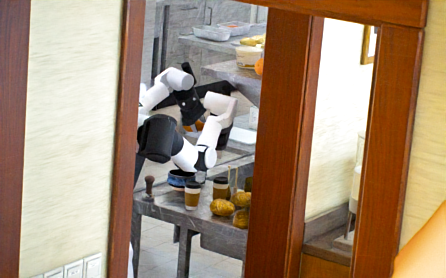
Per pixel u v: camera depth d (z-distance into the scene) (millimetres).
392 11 2339
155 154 4438
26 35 3083
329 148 4840
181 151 4558
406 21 2326
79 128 3568
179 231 5646
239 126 9093
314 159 4759
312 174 4770
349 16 2401
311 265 4770
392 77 2360
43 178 3483
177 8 10260
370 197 2427
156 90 5046
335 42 4707
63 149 3529
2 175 3115
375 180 2415
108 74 3626
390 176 2396
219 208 5074
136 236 5270
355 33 4823
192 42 8550
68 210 3603
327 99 4746
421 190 2389
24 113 3135
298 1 2447
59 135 3502
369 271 2455
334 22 4669
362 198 2440
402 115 2361
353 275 2480
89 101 3580
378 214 2424
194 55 10597
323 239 4833
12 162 3136
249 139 8694
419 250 1076
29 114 3381
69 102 3508
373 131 2401
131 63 3668
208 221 5008
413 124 2367
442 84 2330
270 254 4744
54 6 3375
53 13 3378
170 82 5120
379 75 2375
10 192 3153
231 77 4842
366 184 2428
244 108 10673
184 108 5161
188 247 5617
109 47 3604
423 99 2357
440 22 2313
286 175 4648
